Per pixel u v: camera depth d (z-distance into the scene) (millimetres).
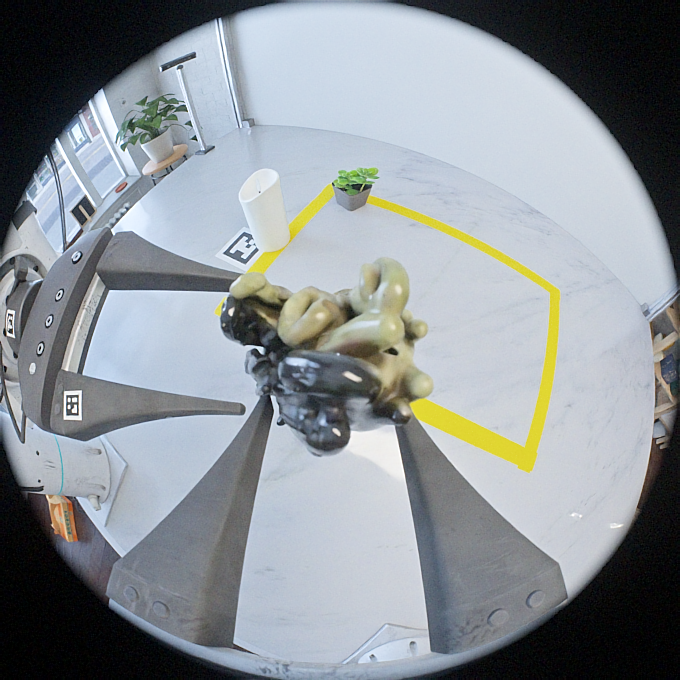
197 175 650
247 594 268
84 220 1233
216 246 515
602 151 247
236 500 60
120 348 429
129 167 1361
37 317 68
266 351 98
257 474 80
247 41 387
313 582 284
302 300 64
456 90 404
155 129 690
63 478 206
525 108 329
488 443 360
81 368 95
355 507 333
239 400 394
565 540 261
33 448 158
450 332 432
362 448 367
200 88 955
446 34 231
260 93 639
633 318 449
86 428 70
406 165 631
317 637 231
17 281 61
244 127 792
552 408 373
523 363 408
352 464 358
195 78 862
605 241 464
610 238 439
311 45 399
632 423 331
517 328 434
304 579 286
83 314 90
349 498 339
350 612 257
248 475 72
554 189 485
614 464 303
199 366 415
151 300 469
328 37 357
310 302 66
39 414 56
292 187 585
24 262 64
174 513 51
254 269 486
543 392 385
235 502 59
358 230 520
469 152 574
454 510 50
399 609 255
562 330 433
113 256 99
